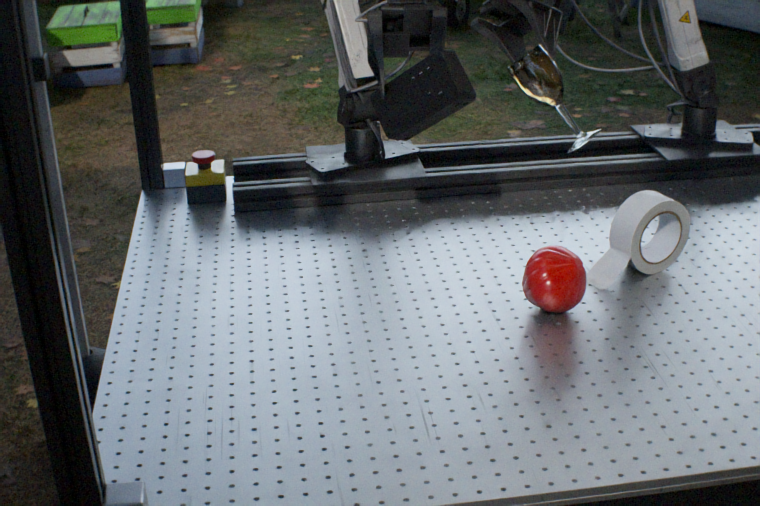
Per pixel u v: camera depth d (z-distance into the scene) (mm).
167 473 1085
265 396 1219
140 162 1815
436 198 1765
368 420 1168
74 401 925
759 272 1476
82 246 3803
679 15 1745
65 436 950
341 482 1066
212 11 7592
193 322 1388
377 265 1533
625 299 1414
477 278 1489
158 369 1280
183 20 6075
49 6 8061
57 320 889
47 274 869
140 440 1141
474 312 1396
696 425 1136
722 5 6664
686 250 1551
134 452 1120
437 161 1883
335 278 1498
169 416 1184
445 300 1427
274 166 1839
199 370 1275
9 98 801
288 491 1054
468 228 1647
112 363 1300
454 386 1228
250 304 1432
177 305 1434
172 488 1062
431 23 1440
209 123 5100
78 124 5184
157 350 1322
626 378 1231
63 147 4842
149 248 1611
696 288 1437
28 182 832
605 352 1288
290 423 1166
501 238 1609
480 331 1346
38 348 898
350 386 1234
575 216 1679
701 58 1774
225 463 1100
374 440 1133
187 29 6101
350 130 1762
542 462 1087
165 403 1209
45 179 859
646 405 1177
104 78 5787
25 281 869
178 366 1285
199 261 1563
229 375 1263
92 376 2521
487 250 1570
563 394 1204
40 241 856
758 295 1411
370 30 1427
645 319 1361
